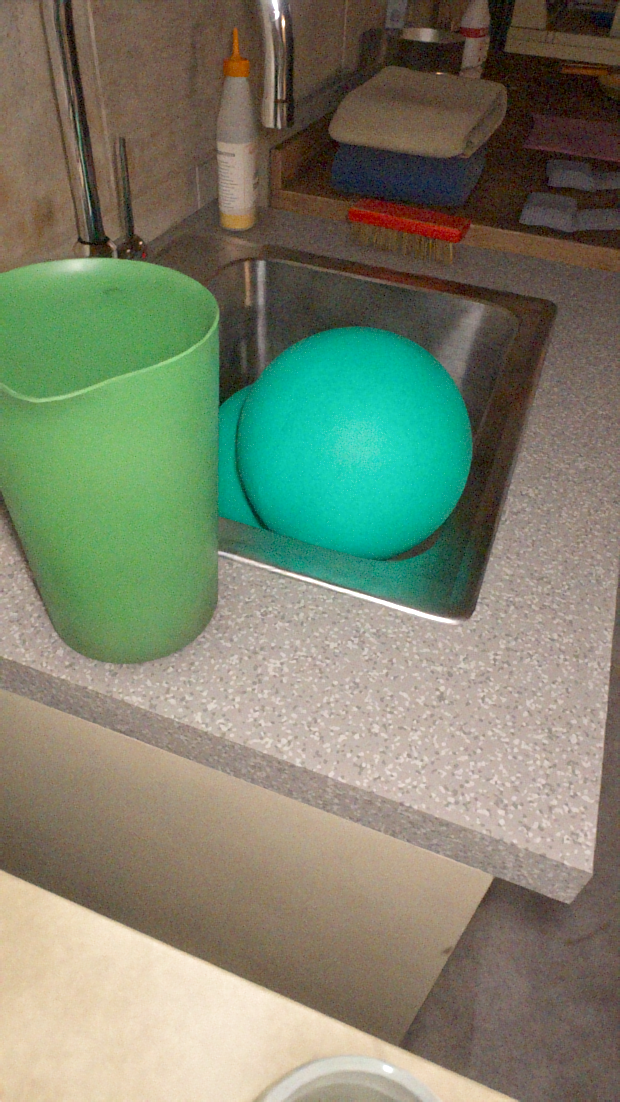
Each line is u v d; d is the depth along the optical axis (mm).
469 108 1139
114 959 335
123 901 679
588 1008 1108
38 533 357
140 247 739
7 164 654
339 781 385
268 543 512
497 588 495
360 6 1363
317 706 418
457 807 377
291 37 517
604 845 1297
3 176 654
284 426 477
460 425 499
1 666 441
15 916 346
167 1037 314
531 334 769
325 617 468
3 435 314
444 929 461
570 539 535
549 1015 1098
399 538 506
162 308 383
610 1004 1113
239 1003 325
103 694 417
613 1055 1065
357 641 454
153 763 454
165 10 808
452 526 536
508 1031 1080
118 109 779
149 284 377
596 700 431
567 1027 1088
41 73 662
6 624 450
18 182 673
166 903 635
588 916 1207
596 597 493
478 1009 1099
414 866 419
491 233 1121
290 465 478
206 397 337
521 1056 1058
